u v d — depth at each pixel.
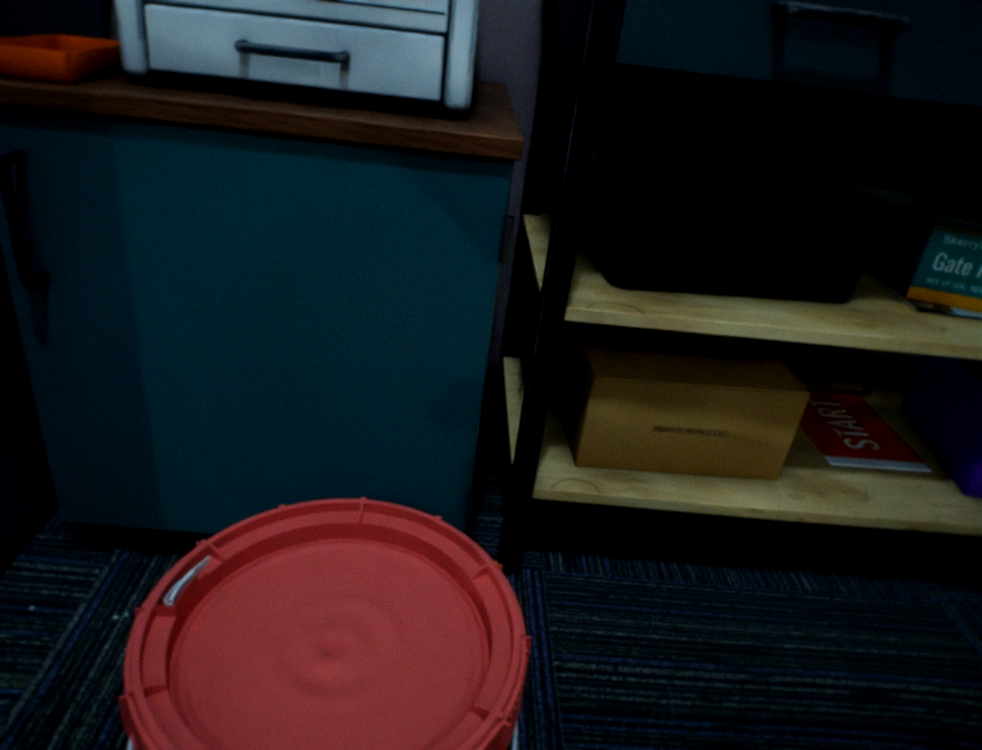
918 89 0.702
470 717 0.526
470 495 0.900
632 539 1.113
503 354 1.280
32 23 0.876
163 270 0.760
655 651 0.923
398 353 0.808
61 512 0.919
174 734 0.490
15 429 0.920
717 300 0.885
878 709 0.876
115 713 0.768
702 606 1.003
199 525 0.930
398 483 0.898
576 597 0.992
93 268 0.759
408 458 0.879
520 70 1.113
